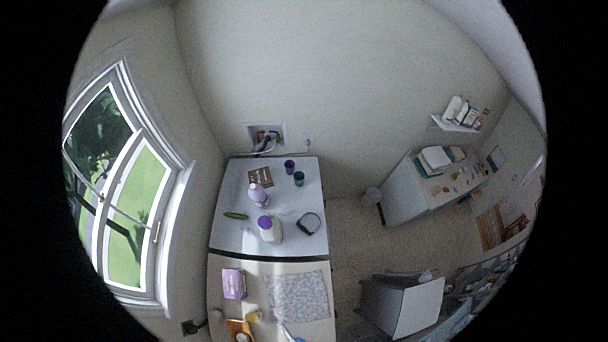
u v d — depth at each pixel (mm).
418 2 331
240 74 652
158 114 411
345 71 675
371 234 1486
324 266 588
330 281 526
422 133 1040
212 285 441
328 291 486
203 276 506
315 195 879
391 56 595
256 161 1050
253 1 394
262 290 478
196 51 510
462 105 685
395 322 307
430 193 908
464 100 741
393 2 374
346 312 821
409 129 999
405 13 403
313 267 585
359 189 1758
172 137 512
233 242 646
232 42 523
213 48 523
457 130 746
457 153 1082
